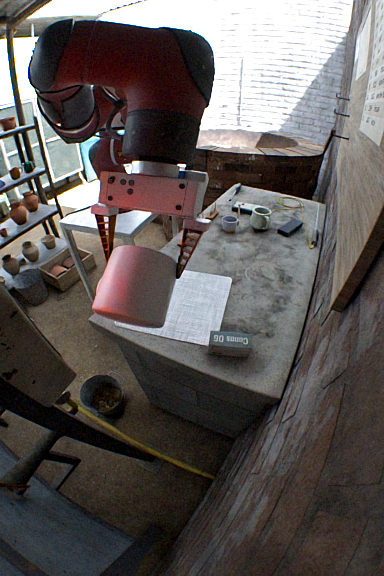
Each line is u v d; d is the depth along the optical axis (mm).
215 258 917
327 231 976
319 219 1174
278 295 774
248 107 2930
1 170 2553
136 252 284
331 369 288
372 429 127
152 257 286
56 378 197
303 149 1717
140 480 919
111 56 172
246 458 532
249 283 816
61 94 239
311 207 1278
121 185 266
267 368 581
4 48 1748
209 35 2409
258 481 304
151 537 560
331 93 2402
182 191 257
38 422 265
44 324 1660
